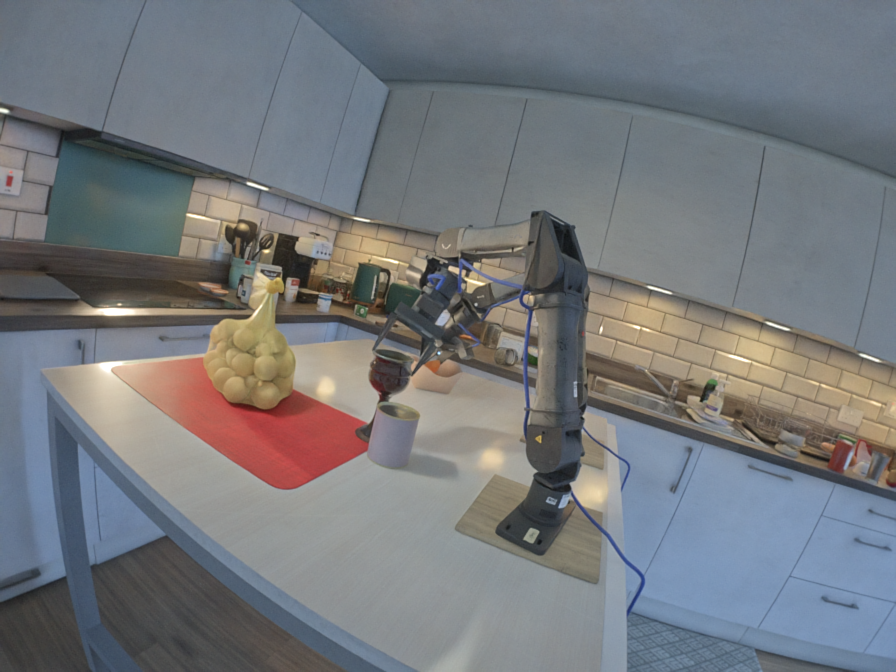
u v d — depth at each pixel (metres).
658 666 1.221
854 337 1.292
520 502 0.636
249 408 0.728
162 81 0.995
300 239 1.948
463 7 1.511
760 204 1.426
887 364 1.467
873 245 1.237
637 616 1.508
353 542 0.454
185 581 1.146
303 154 1.667
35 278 0.944
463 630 0.356
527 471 0.788
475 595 0.412
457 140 1.912
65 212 1.115
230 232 1.786
